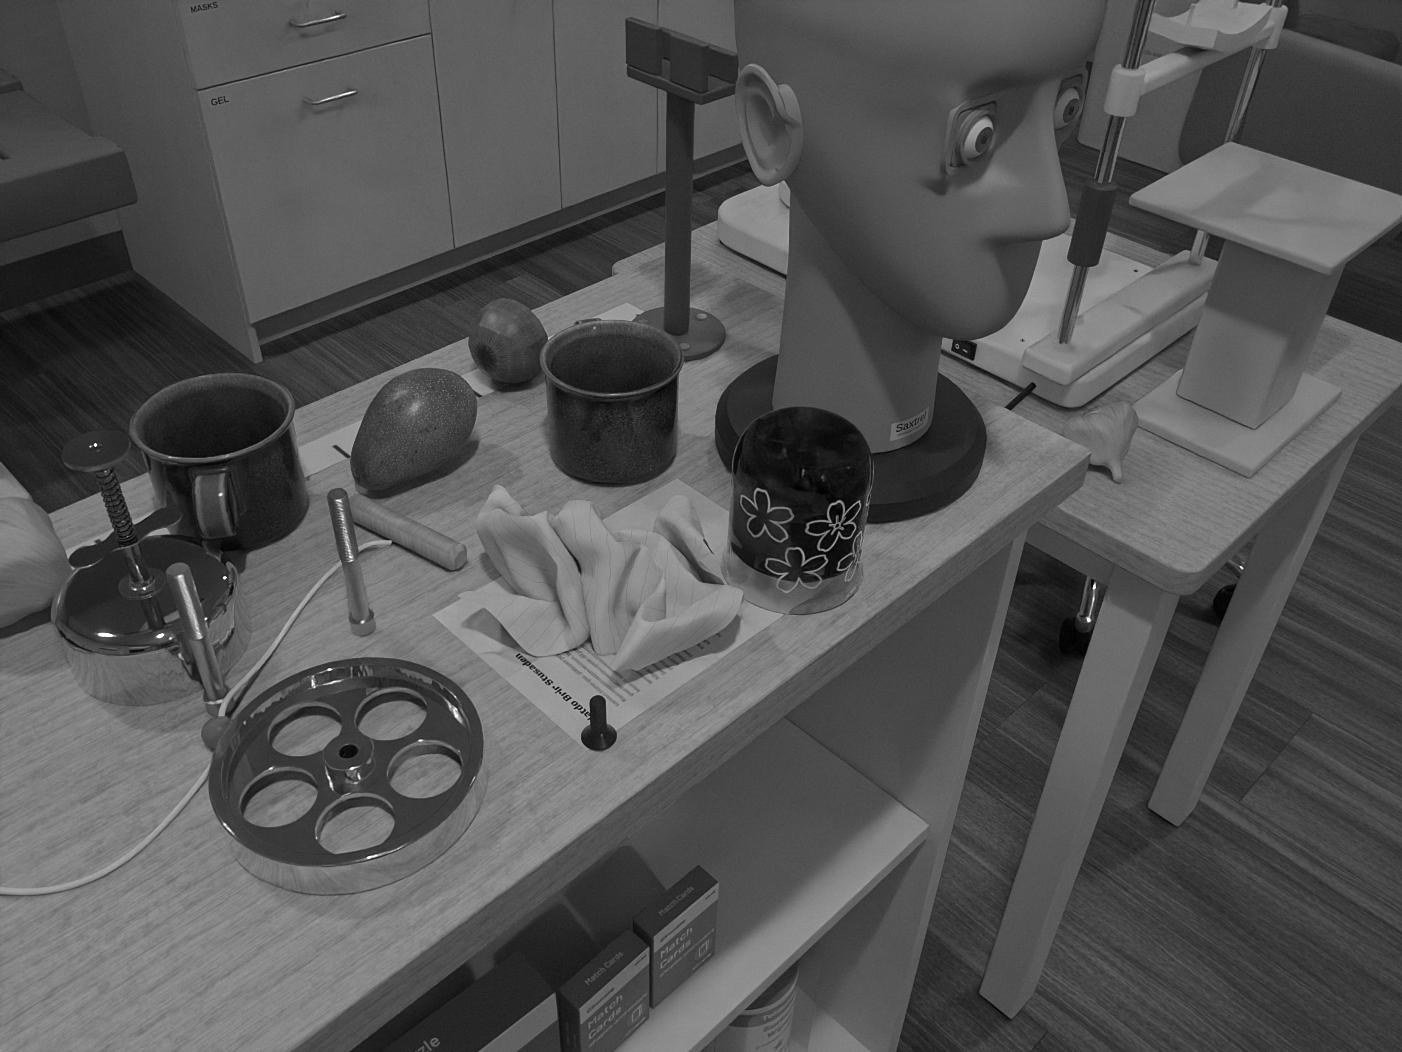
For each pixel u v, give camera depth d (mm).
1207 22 1027
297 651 625
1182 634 1985
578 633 623
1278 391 1097
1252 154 1113
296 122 2334
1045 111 570
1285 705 1869
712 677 619
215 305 2560
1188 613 2024
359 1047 883
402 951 496
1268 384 1075
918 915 1125
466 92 2575
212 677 577
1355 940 1556
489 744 581
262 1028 469
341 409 796
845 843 1032
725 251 1378
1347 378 1203
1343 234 988
